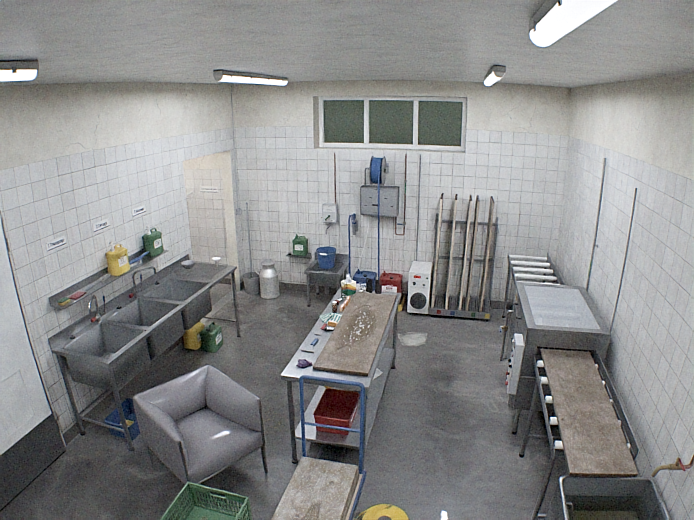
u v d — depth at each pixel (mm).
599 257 3966
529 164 5618
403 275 6505
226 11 1326
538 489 3184
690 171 2218
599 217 4029
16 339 3035
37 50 1594
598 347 3362
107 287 4138
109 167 4030
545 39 1238
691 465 1817
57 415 3511
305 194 6476
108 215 4083
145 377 4716
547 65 2818
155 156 4705
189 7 1224
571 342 3407
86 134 3685
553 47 1954
